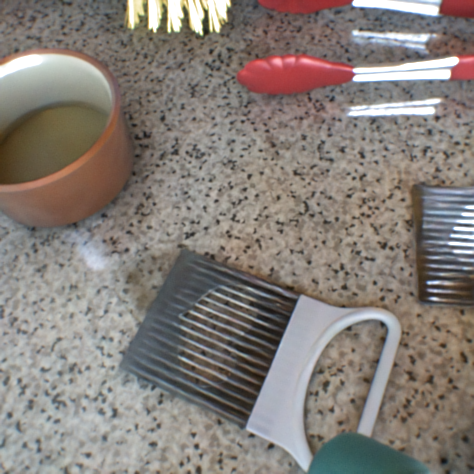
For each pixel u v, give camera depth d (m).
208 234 0.249
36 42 0.332
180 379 0.212
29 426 0.211
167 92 0.299
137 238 0.251
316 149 0.270
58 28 0.337
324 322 0.218
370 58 0.300
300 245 0.242
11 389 0.219
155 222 0.255
